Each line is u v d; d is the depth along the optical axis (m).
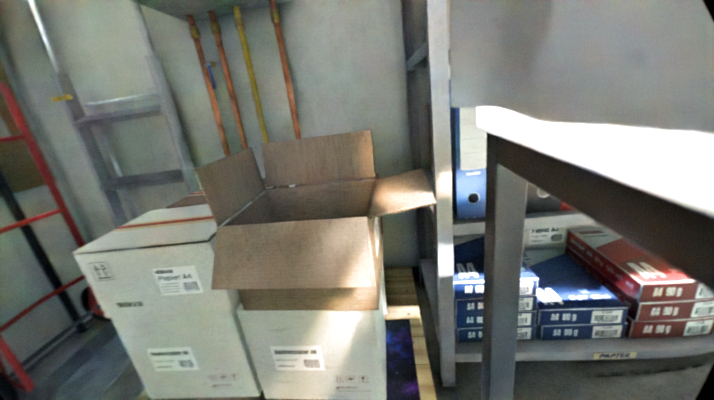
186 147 1.131
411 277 1.097
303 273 0.496
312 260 0.499
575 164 0.188
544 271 0.896
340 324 0.605
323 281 0.485
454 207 0.693
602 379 0.782
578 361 0.838
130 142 1.220
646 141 0.134
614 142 0.153
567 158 0.193
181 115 1.158
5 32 1.114
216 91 1.112
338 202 0.757
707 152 0.108
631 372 0.788
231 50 1.056
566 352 0.746
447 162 0.607
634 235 0.158
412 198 0.525
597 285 0.809
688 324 0.722
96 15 1.062
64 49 1.115
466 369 0.862
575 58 0.133
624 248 0.835
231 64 1.073
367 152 0.716
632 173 0.143
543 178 0.244
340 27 0.996
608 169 0.159
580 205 0.200
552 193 0.232
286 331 0.629
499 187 0.355
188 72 1.098
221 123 1.078
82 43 1.101
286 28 1.014
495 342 0.435
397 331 0.857
